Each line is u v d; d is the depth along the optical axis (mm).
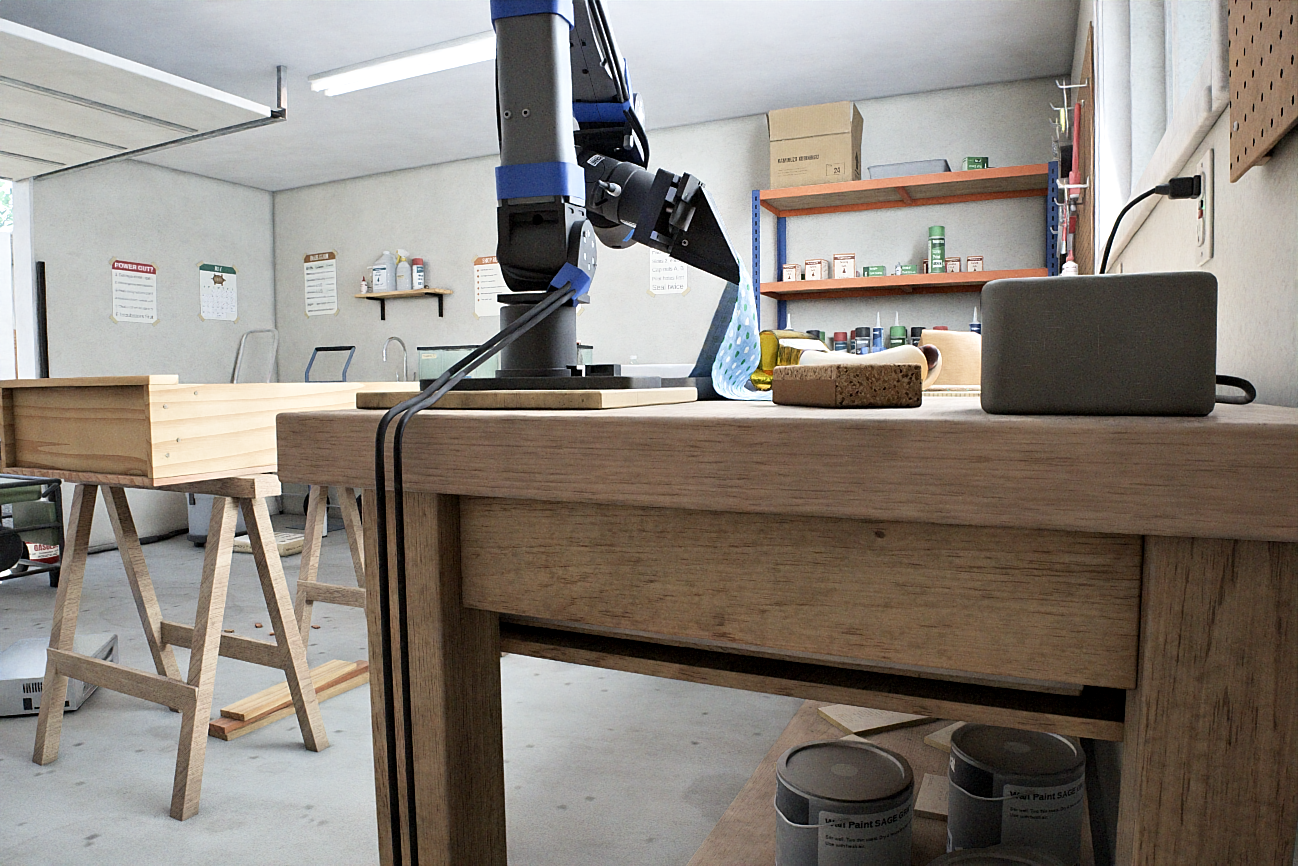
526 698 2378
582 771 1921
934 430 382
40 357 4332
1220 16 707
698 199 804
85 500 2004
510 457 483
